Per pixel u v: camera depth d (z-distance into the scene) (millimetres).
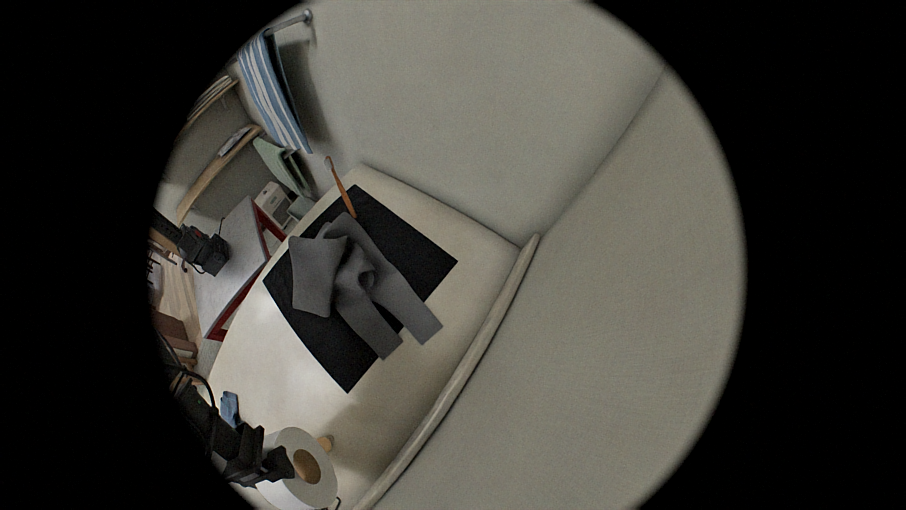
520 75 176
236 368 301
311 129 508
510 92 204
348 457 278
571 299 144
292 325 361
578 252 175
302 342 352
